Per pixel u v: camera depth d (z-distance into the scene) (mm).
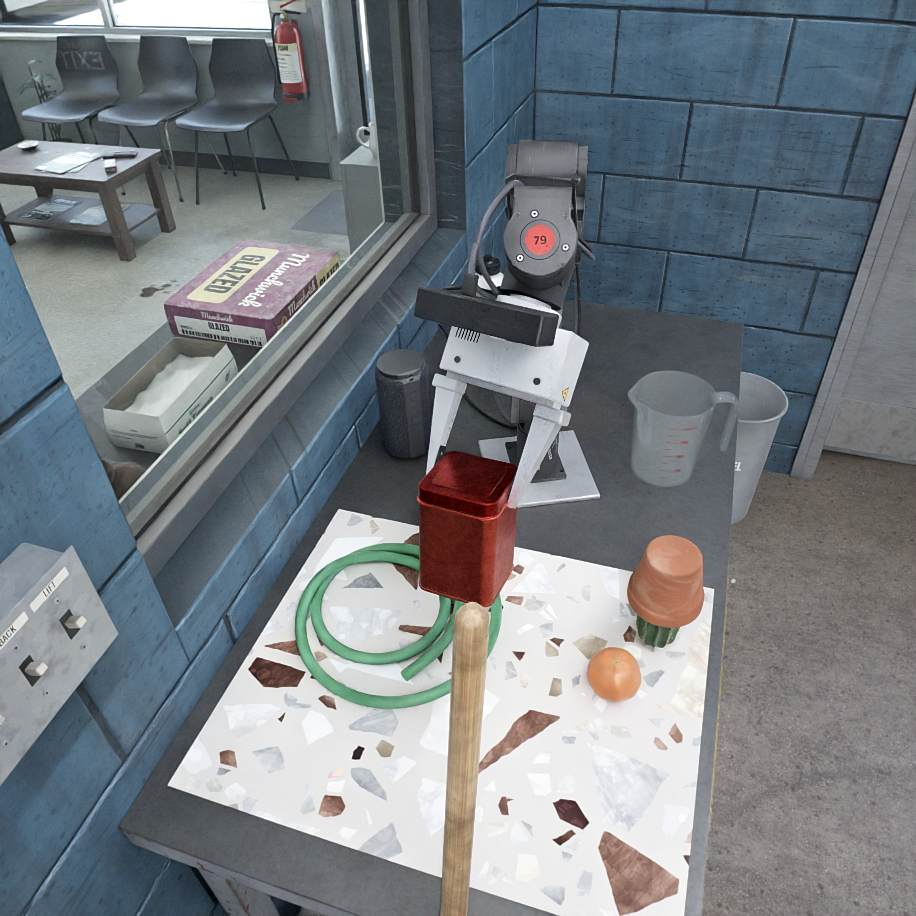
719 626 974
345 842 775
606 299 2298
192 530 958
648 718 875
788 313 2149
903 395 2363
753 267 2097
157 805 809
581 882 740
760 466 2193
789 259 2053
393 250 1466
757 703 1857
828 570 2177
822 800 1666
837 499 2401
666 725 868
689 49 1809
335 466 1183
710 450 1242
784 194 1951
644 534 1102
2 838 635
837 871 1550
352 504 1164
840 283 2050
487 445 1251
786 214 1981
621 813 791
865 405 2423
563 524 1121
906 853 1571
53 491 626
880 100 1751
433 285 1479
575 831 778
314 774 832
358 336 1311
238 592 968
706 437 1268
